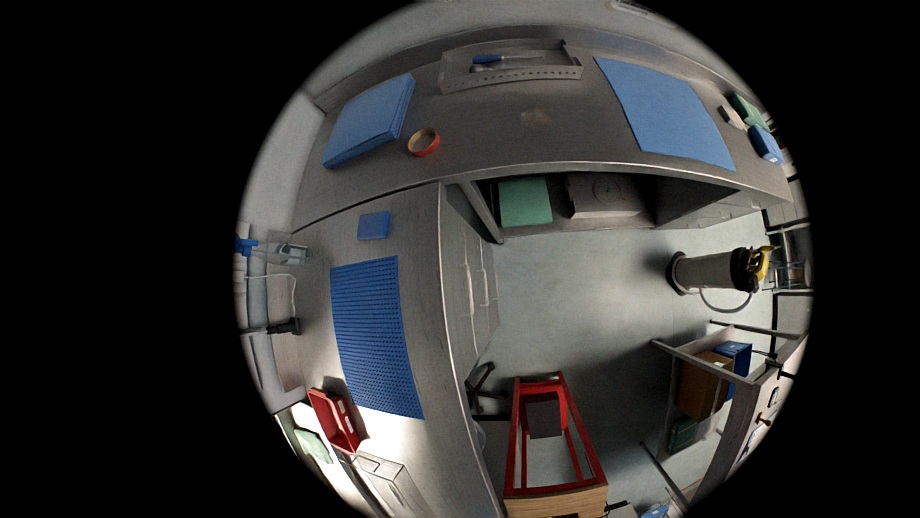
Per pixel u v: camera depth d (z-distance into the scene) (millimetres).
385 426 321
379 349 333
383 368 330
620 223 1082
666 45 298
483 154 361
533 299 1254
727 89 350
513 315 1248
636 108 372
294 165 331
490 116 369
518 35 345
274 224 292
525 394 1067
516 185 1052
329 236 354
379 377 328
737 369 814
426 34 287
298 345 333
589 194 978
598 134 365
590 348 1229
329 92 315
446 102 375
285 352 285
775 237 1278
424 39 303
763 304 1223
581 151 361
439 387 330
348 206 360
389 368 329
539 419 957
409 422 323
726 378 516
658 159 361
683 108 377
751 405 327
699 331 1223
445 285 359
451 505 299
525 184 1052
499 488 545
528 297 1255
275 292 288
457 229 520
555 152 361
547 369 1222
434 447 318
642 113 371
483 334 687
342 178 365
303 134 328
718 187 545
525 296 1256
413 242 350
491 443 873
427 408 326
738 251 671
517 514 318
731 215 716
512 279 1263
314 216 359
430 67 392
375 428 320
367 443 314
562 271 1265
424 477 309
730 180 360
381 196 368
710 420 884
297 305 342
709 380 680
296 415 277
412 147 366
